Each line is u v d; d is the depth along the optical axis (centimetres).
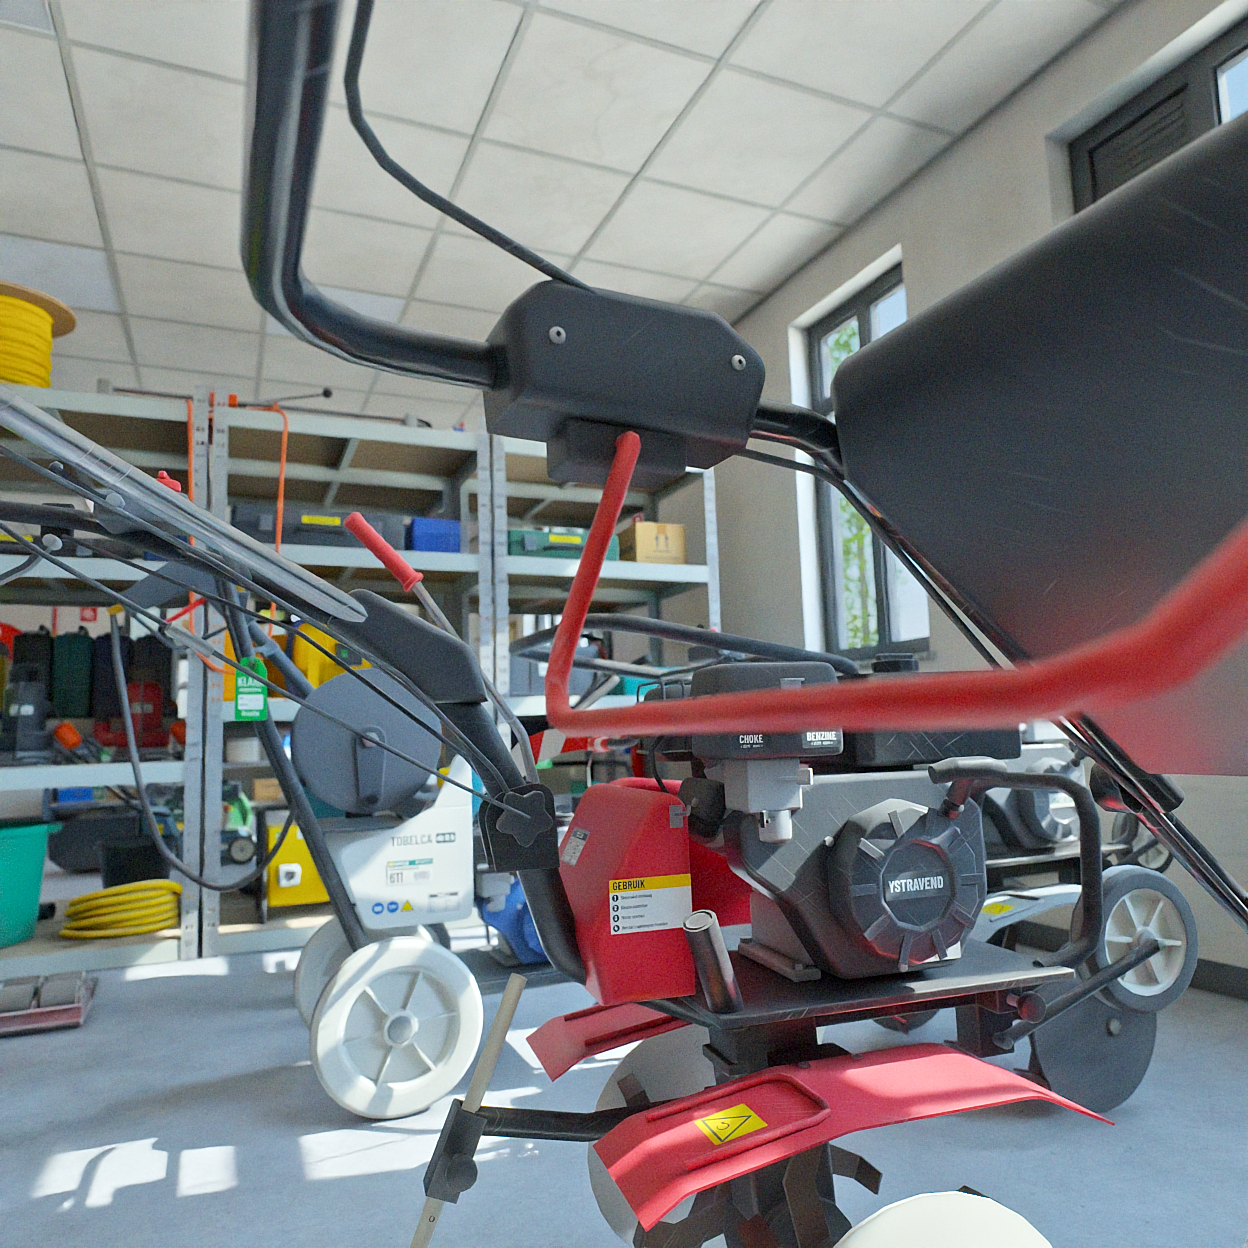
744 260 389.7
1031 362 46.1
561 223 356.0
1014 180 291.2
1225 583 15.4
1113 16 259.4
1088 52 266.8
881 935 89.2
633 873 89.3
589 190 335.4
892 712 22.1
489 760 92.2
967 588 62.0
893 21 259.0
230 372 489.2
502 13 252.8
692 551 487.2
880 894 89.3
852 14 256.0
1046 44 270.6
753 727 28.3
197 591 102.2
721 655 164.7
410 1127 164.2
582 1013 114.1
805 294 395.7
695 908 116.9
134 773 191.0
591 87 281.9
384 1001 170.8
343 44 261.3
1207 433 42.2
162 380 496.9
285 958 296.9
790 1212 88.5
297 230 38.5
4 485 397.6
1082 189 279.5
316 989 201.6
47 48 260.1
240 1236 129.5
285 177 34.4
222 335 444.8
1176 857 76.8
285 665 208.3
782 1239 92.5
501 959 196.7
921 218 330.1
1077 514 50.8
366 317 50.2
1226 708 56.7
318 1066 163.3
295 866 324.0
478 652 888.6
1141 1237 122.2
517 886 192.8
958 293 50.3
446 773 187.7
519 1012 230.7
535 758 158.9
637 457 52.8
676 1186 72.3
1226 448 42.2
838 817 93.4
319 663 346.4
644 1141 80.3
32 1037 222.9
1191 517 46.5
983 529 56.3
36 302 320.0
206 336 444.8
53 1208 139.1
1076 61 270.6
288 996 252.1
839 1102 81.0
